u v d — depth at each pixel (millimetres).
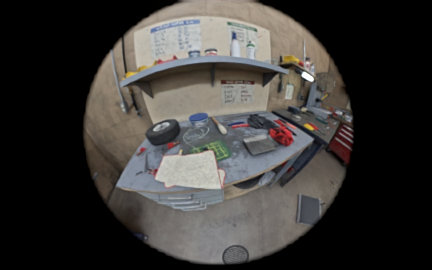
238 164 293
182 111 644
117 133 544
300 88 786
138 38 206
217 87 605
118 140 585
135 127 598
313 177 668
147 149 382
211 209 666
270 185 779
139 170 252
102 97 300
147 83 413
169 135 423
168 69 325
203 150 360
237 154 338
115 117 461
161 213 546
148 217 450
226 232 434
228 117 684
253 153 299
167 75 447
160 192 208
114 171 713
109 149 581
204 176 253
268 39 400
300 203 463
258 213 561
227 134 475
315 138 378
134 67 338
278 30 338
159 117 612
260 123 525
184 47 376
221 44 415
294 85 741
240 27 333
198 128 557
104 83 254
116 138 564
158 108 571
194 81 541
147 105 526
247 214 578
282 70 404
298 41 383
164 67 286
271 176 750
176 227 444
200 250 262
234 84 616
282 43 428
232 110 746
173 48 358
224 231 445
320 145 342
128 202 502
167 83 493
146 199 645
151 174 247
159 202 221
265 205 620
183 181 230
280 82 681
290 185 730
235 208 659
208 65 407
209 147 384
